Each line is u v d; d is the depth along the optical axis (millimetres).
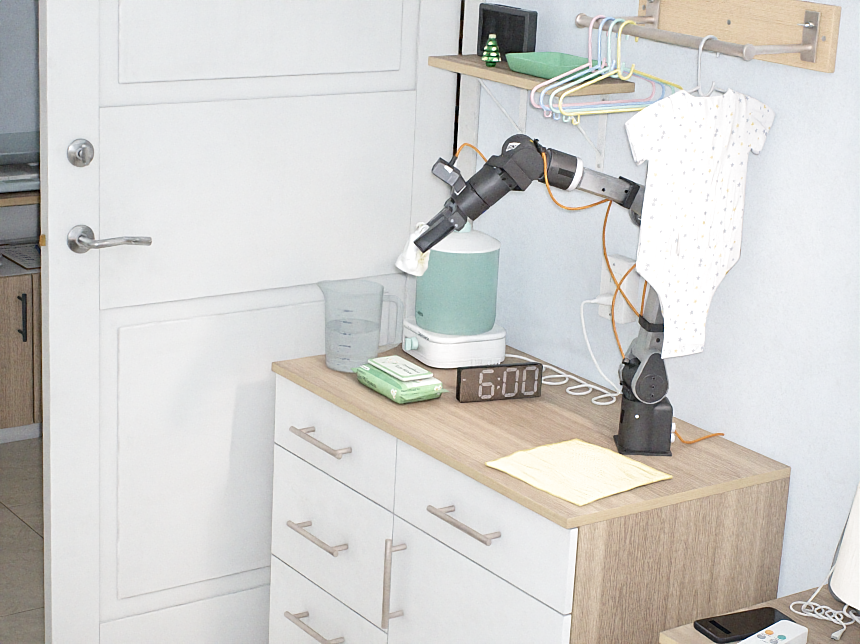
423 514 3120
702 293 2991
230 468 3627
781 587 3119
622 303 3321
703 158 2903
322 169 3572
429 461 3085
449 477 3041
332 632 3426
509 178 2898
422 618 3162
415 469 3124
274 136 3489
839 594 2642
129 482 3499
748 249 3088
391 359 3363
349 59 3545
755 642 2724
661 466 3020
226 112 3414
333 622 3418
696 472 3001
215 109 3399
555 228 3512
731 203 2974
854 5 2833
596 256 3420
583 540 2807
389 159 3659
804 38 2897
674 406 3290
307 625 3502
